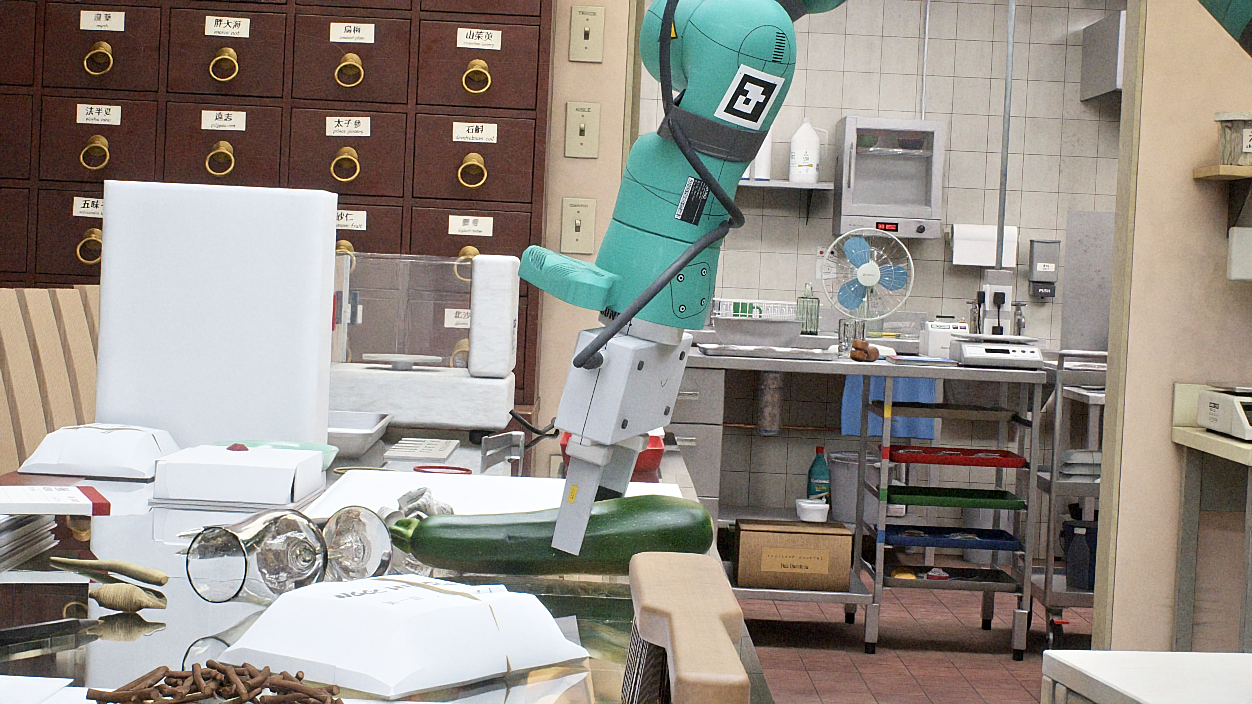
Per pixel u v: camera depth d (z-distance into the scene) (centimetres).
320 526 153.7
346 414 236.7
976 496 699.0
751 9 129.3
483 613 104.2
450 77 430.3
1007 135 717.9
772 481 915.5
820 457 898.2
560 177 461.4
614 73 460.6
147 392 196.4
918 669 645.8
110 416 196.3
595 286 129.3
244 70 430.0
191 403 196.4
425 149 430.9
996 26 908.7
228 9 429.8
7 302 334.8
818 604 762.5
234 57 429.7
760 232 911.6
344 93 430.3
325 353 203.4
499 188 431.2
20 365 333.7
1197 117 461.5
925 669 646.3
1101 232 911.6
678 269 128.1
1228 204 461.8
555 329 462.6
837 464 865.1
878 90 909.5
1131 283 462.7
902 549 916.8
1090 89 889.8
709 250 133.7
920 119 908.6
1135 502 464.5
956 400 889.4
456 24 429.9
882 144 907.2
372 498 172.5
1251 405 425.9
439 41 430.0
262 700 85.0
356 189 431.0
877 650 675.0
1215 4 132.9
